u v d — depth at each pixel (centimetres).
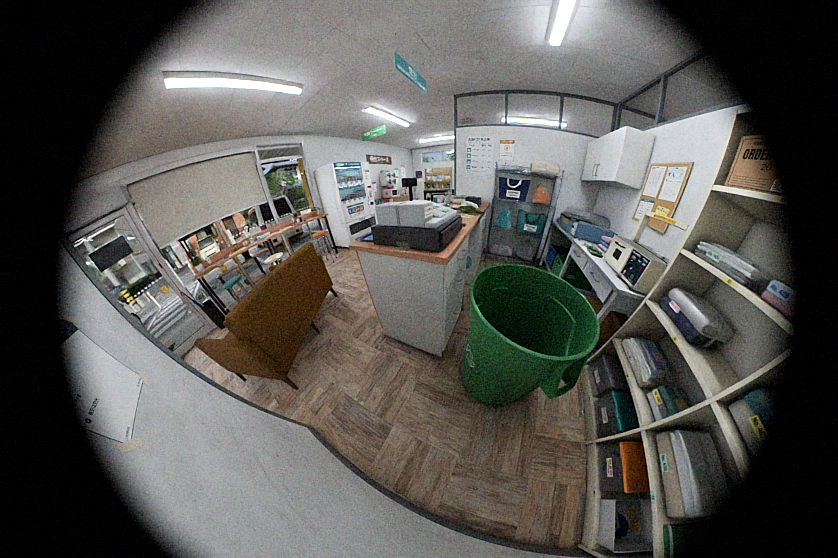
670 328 30.1
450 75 101.3
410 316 107.8
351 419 84.9
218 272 359.8
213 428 16.5
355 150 305.3
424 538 23.7
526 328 100.6
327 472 40.4
